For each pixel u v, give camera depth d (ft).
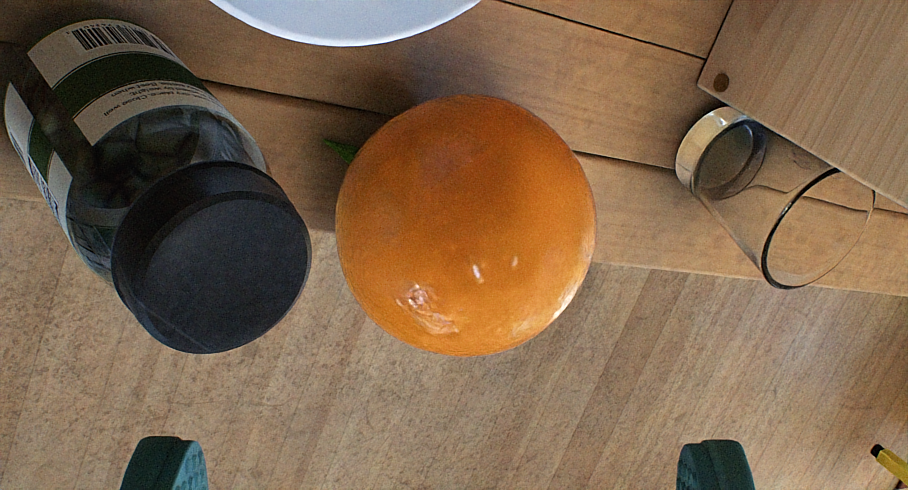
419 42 1.167
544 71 1.273
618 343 6.500
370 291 1.051
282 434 5.480
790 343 7.447
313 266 5.086
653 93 1.379
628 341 6.540
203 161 0.769
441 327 1.040
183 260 0.751
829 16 1.263
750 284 6.895
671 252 1.543
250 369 5.182
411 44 1.163
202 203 0.737
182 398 5.060
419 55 1.175
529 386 6.272
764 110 1.323
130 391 4.895
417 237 1.003
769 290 7.030
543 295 1.043
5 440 4.687
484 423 6.224
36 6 0.951
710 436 7.485
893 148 1.194
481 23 1.196
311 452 5.640
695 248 1.566
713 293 6.743
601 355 6.472
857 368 8.062
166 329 0.767
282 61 1.096
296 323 5.193
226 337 0.797
